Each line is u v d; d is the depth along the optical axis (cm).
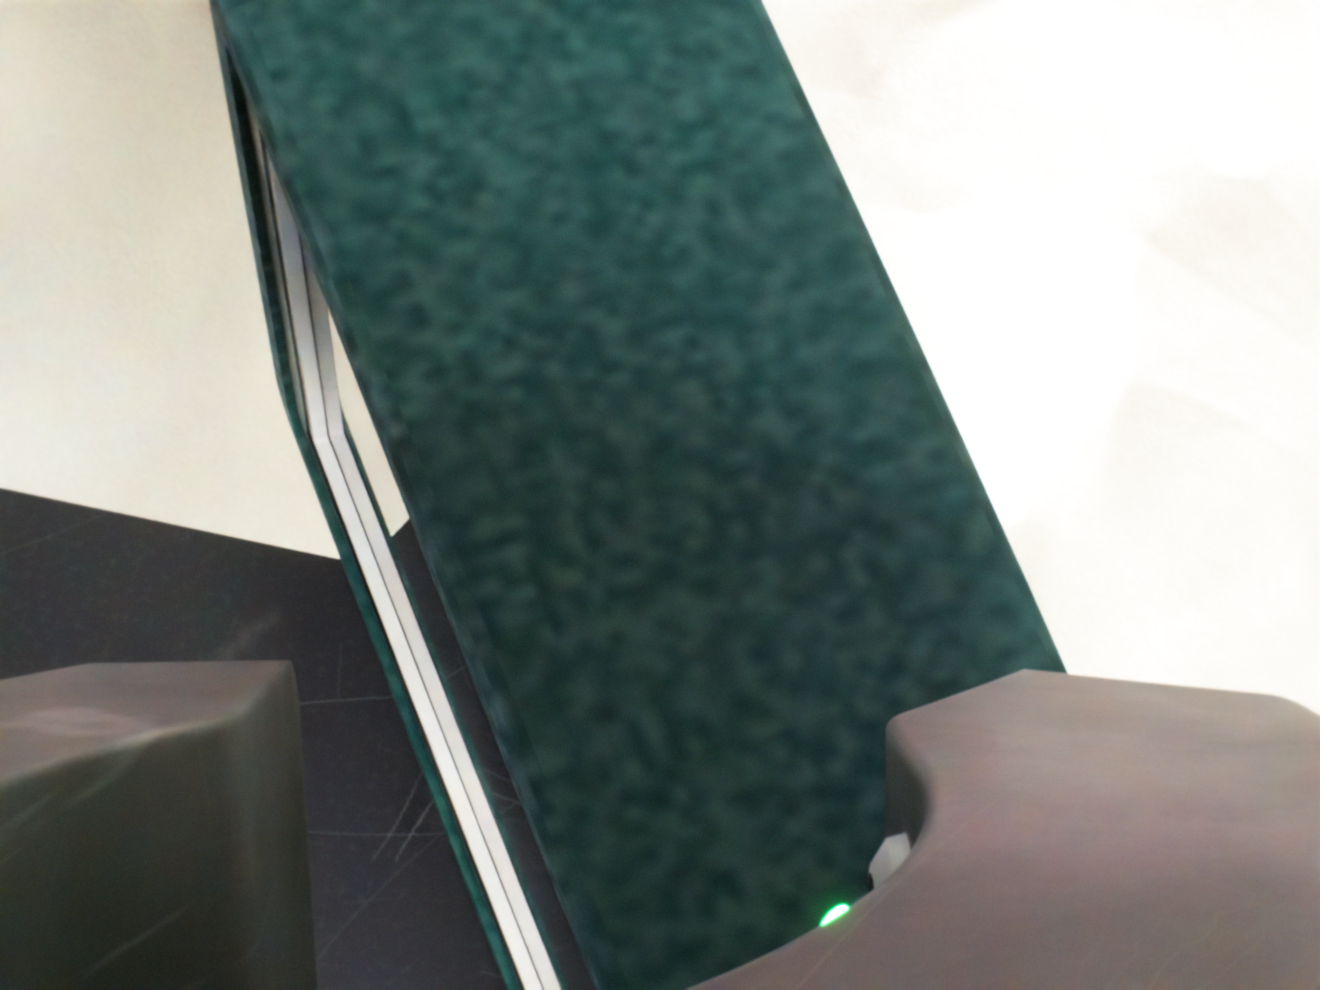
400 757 31.8
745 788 21.5
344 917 31.2
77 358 33.1
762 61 23.4
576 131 23.1
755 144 23.1
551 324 22.6
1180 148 34.3
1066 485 33.0
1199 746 15.1
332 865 31.4
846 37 34.7
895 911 11.9
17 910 14.1
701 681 21.8
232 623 32.2
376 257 22.7
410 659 30.5
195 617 32.2
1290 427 33.3
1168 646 32.4
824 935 11.7
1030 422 33.2
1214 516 32.9
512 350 22.5
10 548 32.4
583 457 22.3
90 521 32.5
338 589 32.4
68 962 14.6
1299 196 34.2
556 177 23.0
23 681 17.2
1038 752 14.6
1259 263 33.9
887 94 34.4
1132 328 33.6
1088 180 34.2
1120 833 12.9
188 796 15.4
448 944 31.2
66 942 14.6
